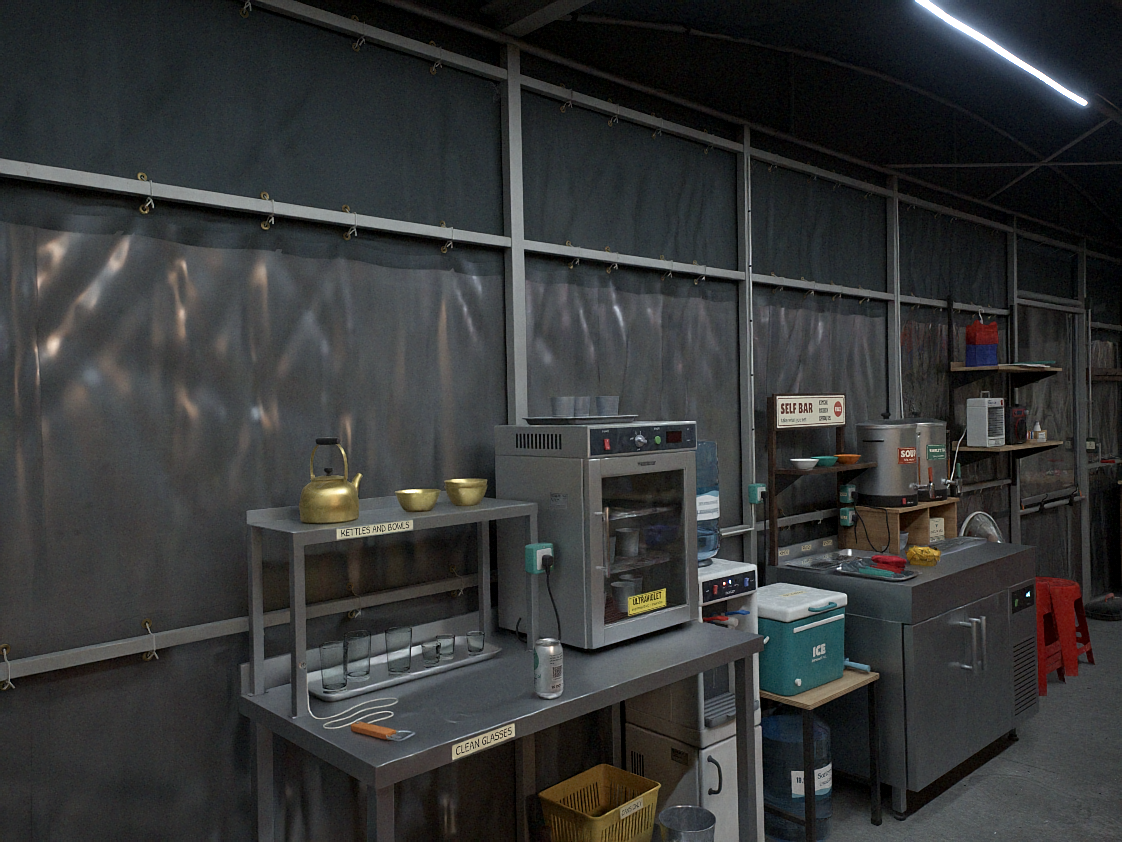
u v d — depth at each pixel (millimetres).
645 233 3191
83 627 1911
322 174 2306
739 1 2831
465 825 2602
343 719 1874
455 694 2019
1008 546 3874
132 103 1998
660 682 2169
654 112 3180
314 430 2290
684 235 3326
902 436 3766
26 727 1839
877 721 3151
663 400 3268
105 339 1958
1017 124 4982
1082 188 6178
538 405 2803
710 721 2714
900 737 3136
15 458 1848
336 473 2351
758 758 2891
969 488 4911
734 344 3508
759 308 3630
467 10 2625
